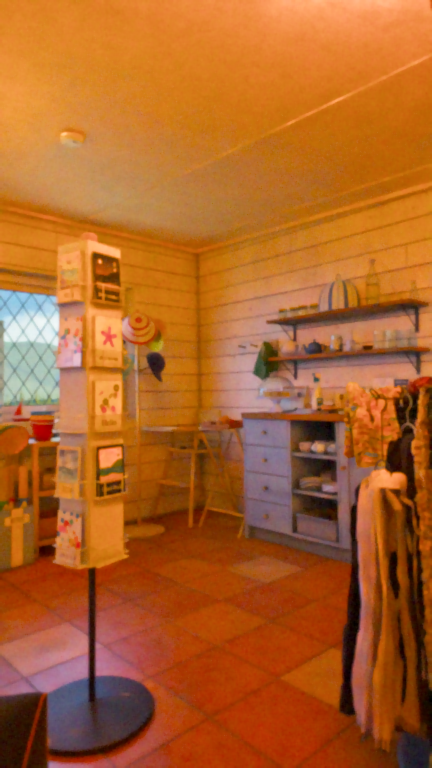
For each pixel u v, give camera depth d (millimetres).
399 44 1922
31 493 3407
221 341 4624
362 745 1566
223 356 4604
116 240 4293
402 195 3356
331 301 3483
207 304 4768
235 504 4247
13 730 950
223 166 2977
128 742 1595
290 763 1495
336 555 3246
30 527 3269
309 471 3574
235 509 4300
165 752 1548
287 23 1808
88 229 4116
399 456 1446
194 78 2127
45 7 1743
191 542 3667
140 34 1866
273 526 3549
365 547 1420
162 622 2402
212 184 3247
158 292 4561
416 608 1361
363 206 3561
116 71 2084
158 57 1994
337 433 3175
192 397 4779
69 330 1710
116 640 2239
